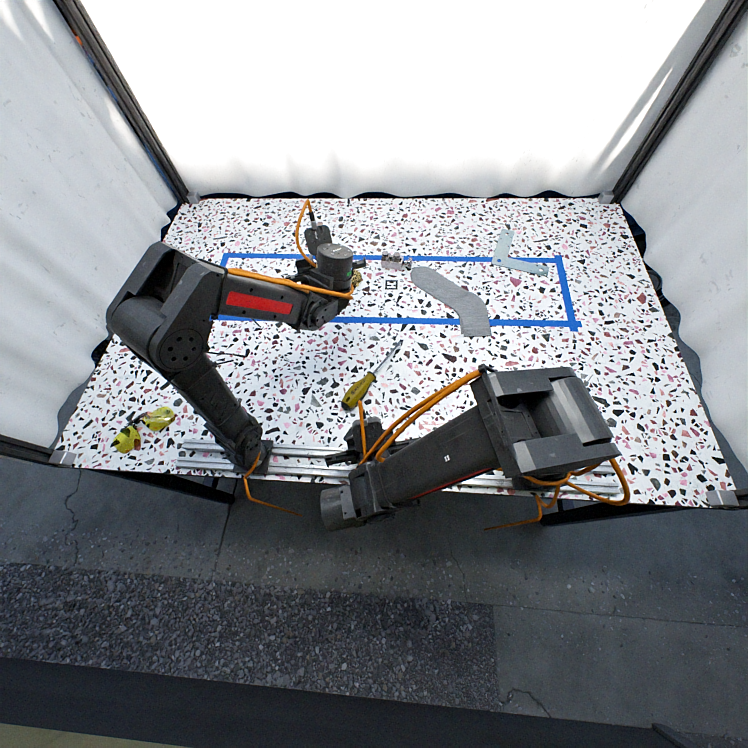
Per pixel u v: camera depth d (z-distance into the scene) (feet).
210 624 4.062
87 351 2.694
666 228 2.737
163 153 3.176
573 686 3.631
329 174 3.369
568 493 2.064
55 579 4.376
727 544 4.175
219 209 3.519
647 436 2.203
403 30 2.366
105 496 4.817
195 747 2.597
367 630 3.965
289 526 4.514
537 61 2.481
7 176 2.069
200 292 1.084
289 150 3.164
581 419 0.897
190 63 2.631
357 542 4.384
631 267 2.881
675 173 2.685
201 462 2.209
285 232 3.302
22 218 2.161
